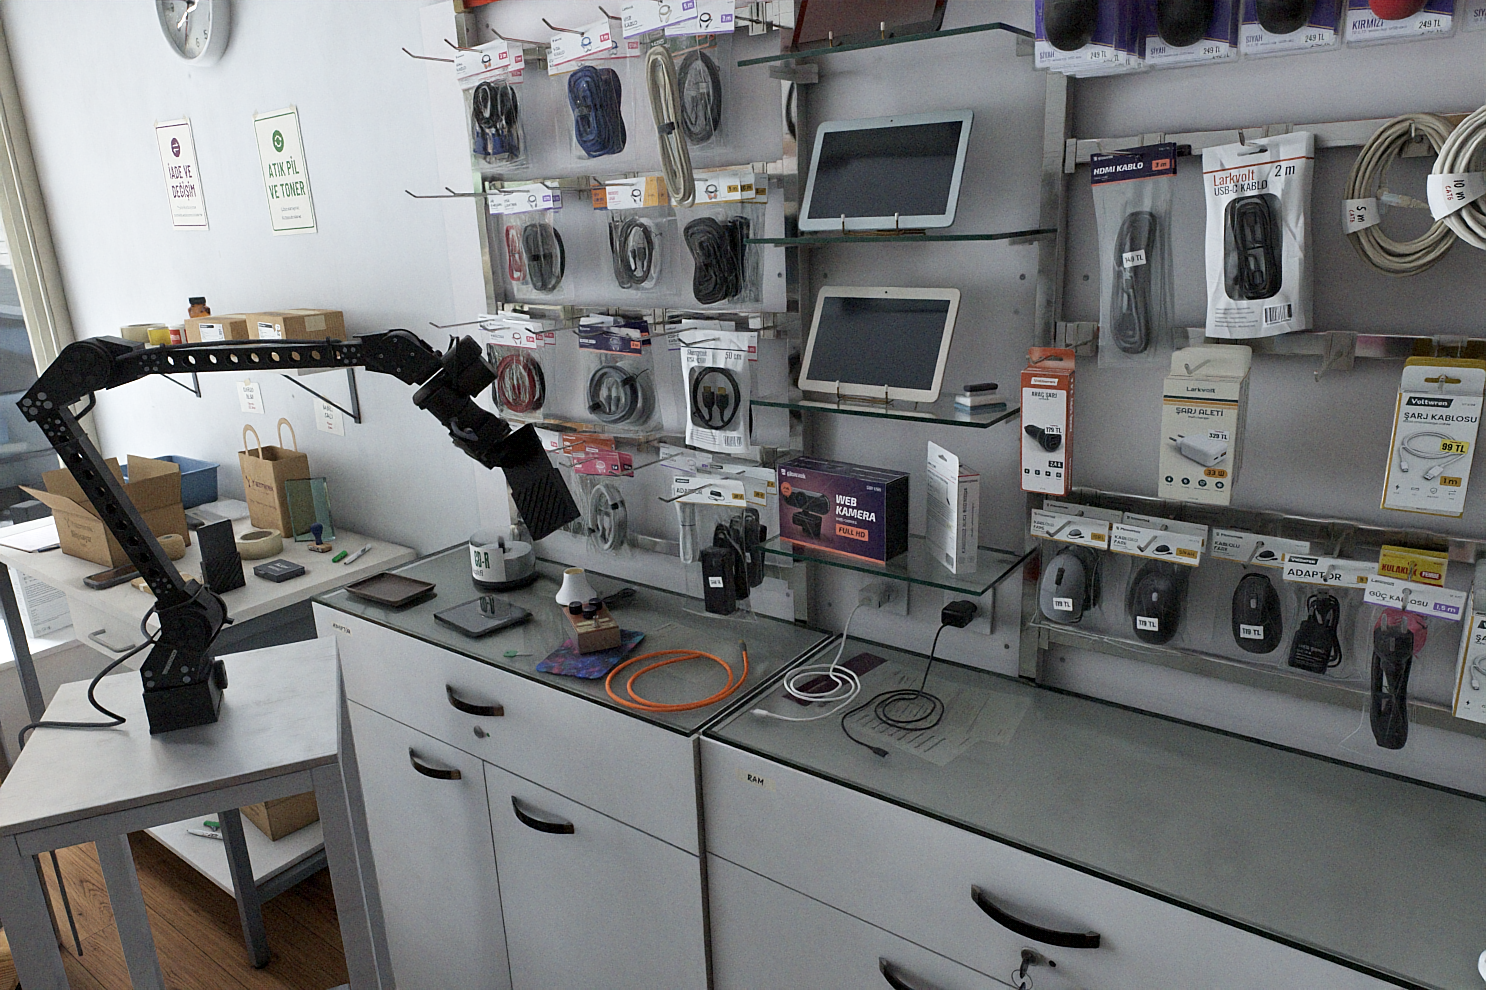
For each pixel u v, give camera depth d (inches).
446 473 93.07
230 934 96.47
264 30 92.54
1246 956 39.38
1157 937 41.52
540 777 64.93
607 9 67.15
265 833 98.03
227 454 118.75
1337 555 46.12
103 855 65.21
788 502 61.61
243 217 103.07
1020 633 59.11
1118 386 53.14
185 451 125.43
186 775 51.85
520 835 68.16
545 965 70.52
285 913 99.11
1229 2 42.25
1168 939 41.24
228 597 87.54
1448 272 43.40
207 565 86.94
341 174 91.06
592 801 62.16
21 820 48.43
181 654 55.68
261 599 86.76
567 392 79.15
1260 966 39.14
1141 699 56.84
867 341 57.69
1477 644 40.99
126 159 115.15
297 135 93.52
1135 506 53.37
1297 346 46.85
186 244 111.74
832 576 67.92
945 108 54.94
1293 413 48.44
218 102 100.37
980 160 54.51
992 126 53.65
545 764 64.21
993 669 62.18
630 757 58.78
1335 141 43.93
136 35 106.69
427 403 55.62
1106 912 42.68
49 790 50.96
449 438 91.40
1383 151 41.40
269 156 97.21
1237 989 39.96
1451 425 39.49
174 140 107.37
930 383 54.76
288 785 53.02
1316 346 46.38
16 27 123.63
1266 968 39.01
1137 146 48.80
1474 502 44.95
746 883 56.14
